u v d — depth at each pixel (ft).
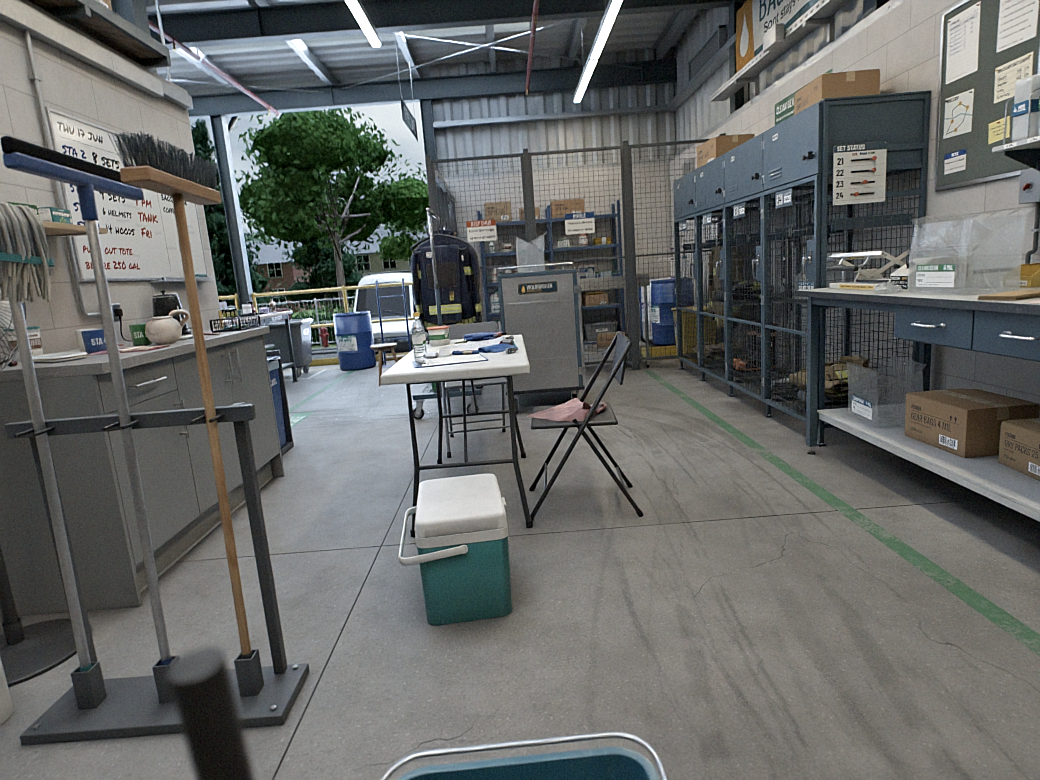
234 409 5.230
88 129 10.009
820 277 11.076
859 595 6.513
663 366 21.656
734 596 6.678
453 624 6.555
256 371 11.329
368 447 13.923
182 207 4.929
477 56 26.373
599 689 5.374
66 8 9.464
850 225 10.936
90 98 10.181
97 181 4.987
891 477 9.736
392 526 9.313
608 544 8.156
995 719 4.702
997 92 9.061
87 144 9.956
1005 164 9.021
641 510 9.194
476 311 18.214
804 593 6.632
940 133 10.294
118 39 10.802
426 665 5.894
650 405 15.901
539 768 2.965
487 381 12.758
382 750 4.865
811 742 4.618
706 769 4.447
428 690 5.533
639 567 7.475
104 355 7.860
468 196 27.214
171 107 12.709
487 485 7.288
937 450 8.472
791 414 12.490
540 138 27.259
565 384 15.747
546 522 9.023
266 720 5.215
